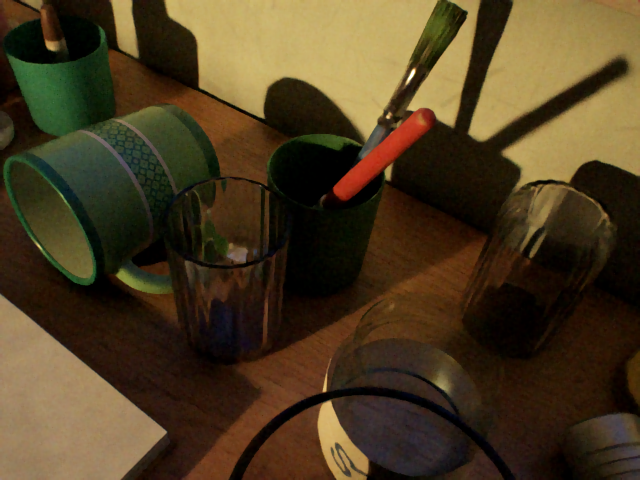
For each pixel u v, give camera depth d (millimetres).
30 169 370
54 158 332
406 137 254
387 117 346
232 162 481
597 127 358
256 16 459
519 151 398
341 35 425
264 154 491
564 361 376
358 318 386
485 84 383
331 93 463
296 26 443
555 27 337
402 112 345
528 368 370
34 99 457
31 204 386
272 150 495
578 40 334
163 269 400
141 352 356
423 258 426
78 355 351
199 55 524
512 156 404
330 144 380
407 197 469
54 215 397
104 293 383
